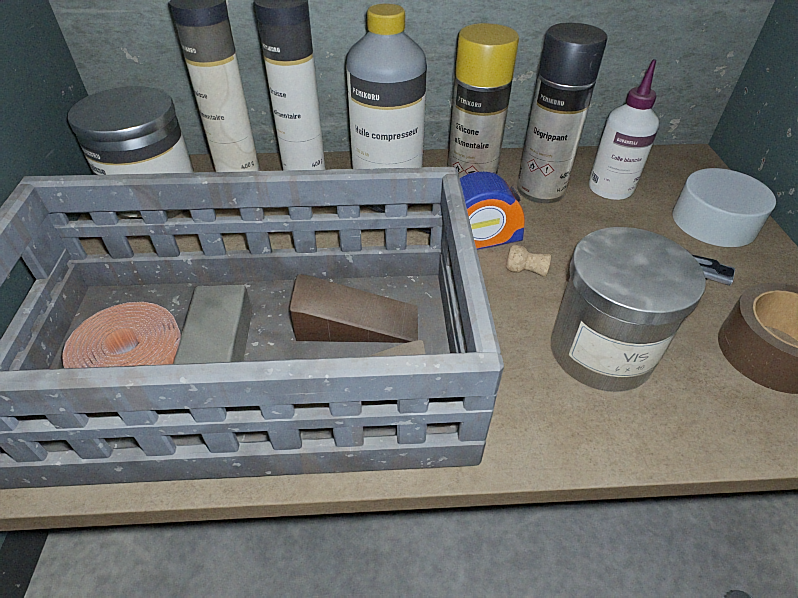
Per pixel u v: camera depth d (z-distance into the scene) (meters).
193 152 0.814
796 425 0.480
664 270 0.451
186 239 0.649
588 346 0.475
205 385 0.342
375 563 0.610
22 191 0.474
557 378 0.513
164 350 0.478
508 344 0.541
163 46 0.703
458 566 0.609
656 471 0.448
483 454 0.457
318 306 0.509
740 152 0.749
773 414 0.488
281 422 0.380
